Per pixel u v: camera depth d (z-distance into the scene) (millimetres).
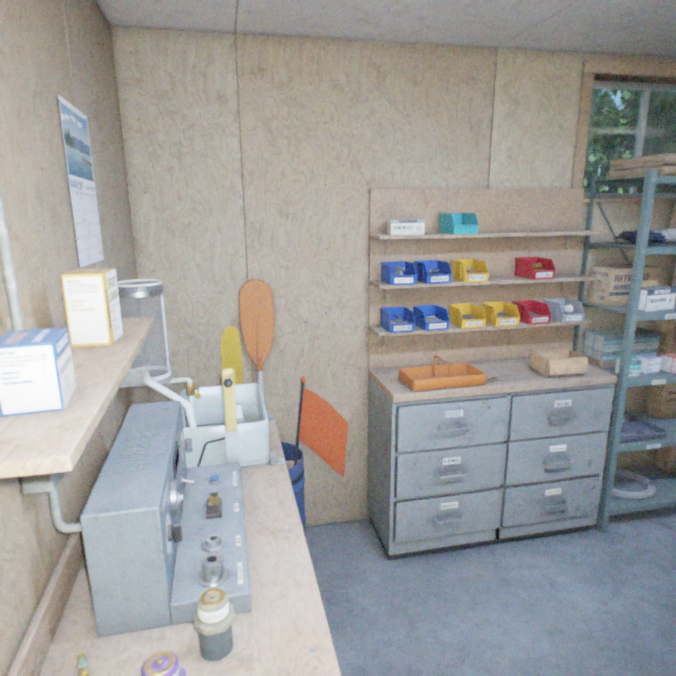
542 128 2587
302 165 2392
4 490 884
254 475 1632
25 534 959
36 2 1210
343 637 2132
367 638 2126
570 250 2769
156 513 979
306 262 2506
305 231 2469
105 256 1756
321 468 2798
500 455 2514
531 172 2632
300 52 2273
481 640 2111
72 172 1407
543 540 2738
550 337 2876
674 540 2727
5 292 938
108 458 1172
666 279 2960
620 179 2546
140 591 1012
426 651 2061
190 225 2355
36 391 717
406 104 2422
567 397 2512
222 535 1251
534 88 2529
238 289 2471
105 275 1069
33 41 1173
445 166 2533
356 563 2575
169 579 1057
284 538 1319
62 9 1424
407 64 2379
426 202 2540
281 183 2392
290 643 1000
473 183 2583
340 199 2466
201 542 1226
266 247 2449
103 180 1799
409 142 2468
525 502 2617
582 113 2600
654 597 2332
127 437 1279
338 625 2194
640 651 2051
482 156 2559
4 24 1012
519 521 2639
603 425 2600
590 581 2436
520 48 2457
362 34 2236
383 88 2383
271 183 2383
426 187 2539
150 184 2278
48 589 1029
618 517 2933
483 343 2798
